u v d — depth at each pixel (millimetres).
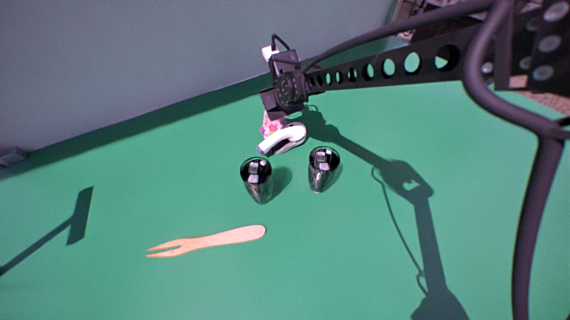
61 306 436
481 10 97
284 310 427
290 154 682
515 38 107
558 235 513
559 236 511
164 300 440
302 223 539
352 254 492
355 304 432
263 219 547
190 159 674
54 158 683
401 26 132
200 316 423
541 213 99
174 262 486
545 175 91
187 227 536
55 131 702
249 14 773
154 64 721
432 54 147
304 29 942
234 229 525
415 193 589
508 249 494
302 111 815
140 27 633
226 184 614
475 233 518
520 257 113
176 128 764
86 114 716
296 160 666
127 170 650
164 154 688
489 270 468
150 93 780
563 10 80
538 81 93
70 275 472
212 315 424
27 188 614
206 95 887
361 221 541
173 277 467
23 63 556
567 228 523
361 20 1085
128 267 480
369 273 467
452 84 915
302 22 912
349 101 850
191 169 649
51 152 700
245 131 750
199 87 866
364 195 587
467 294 441
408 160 661
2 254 501
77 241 518
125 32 623
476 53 92
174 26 677
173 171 645
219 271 473
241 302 437
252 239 510
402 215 549
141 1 595
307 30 954
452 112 800
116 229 535
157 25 652
